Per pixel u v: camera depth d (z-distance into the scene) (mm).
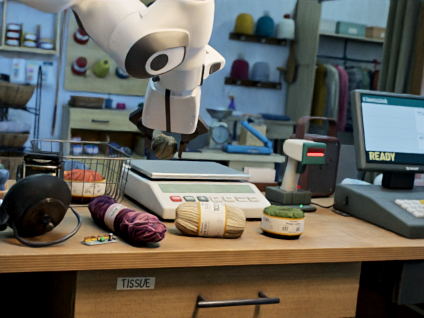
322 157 1566
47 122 5518
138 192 1469
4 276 1566
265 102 6314
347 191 1617
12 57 5322
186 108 1130
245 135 4365
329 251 1267
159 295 1160
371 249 1307
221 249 1176
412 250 1351
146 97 1129
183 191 1408
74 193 1416
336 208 1660
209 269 1191
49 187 1107
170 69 992
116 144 5476
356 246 1297
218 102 6116
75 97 5265
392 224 1454
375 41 6459
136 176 1489
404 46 4685
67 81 5500
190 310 1189
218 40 6016
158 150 1218
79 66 5362
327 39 6476
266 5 6152
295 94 6239
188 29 982
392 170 1620
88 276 1101
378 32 6437
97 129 5316
